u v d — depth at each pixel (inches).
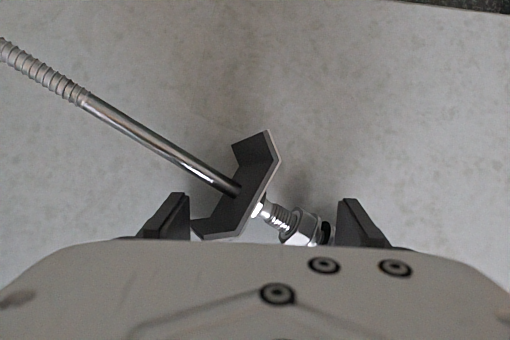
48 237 6.78
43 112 7.27
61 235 6.79
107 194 6.96
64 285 2.50
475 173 7.13
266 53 7.59
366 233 4.50
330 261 2.80
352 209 5.29
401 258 2.95
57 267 2.74
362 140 7.24
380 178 7.08
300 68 7.54
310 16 7.78
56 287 2.49
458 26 7.78
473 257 6.80
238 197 5.78
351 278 2.62
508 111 7.40
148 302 2.30
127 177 7.03
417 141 7.25
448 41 7.70
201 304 2.29
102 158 7.10
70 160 7.08
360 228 4.76
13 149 7.11
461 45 7.69
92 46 7.58
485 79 7.53
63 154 7.11
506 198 7.03
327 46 7.64
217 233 4.89
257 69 7.52
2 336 2.04
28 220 6.84
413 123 7.32
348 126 7.29
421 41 7.69
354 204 5.49
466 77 7.54
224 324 2.16
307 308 2.31
